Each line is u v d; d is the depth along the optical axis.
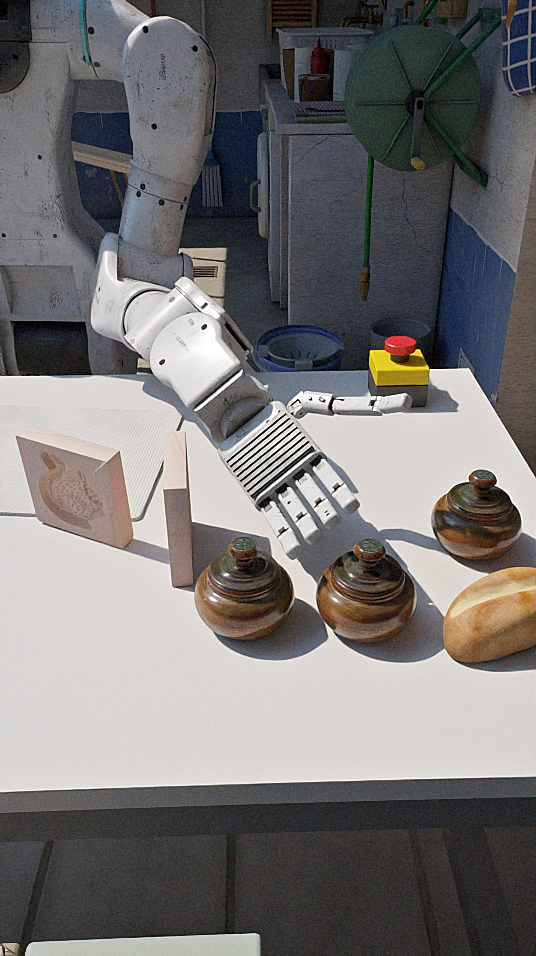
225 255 4.305
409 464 0.905
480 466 0.900
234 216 5.056
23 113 1.037
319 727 0.579
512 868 1.266
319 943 1.167
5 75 1.001
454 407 1.031
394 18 3.221
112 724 0.582
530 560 0.749
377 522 0.805
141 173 1.056
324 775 0.543
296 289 2.688
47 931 1.186
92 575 0.733
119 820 0.570
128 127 4.771
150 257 1.072
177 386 0.754
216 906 1.215
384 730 0.576
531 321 2.004
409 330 2.722
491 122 2.117
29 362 1.253
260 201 3.459
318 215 2.564
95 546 0.772
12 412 1.016
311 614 0.685
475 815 0.579
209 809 0.566
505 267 2.019
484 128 2.180
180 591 0.713
